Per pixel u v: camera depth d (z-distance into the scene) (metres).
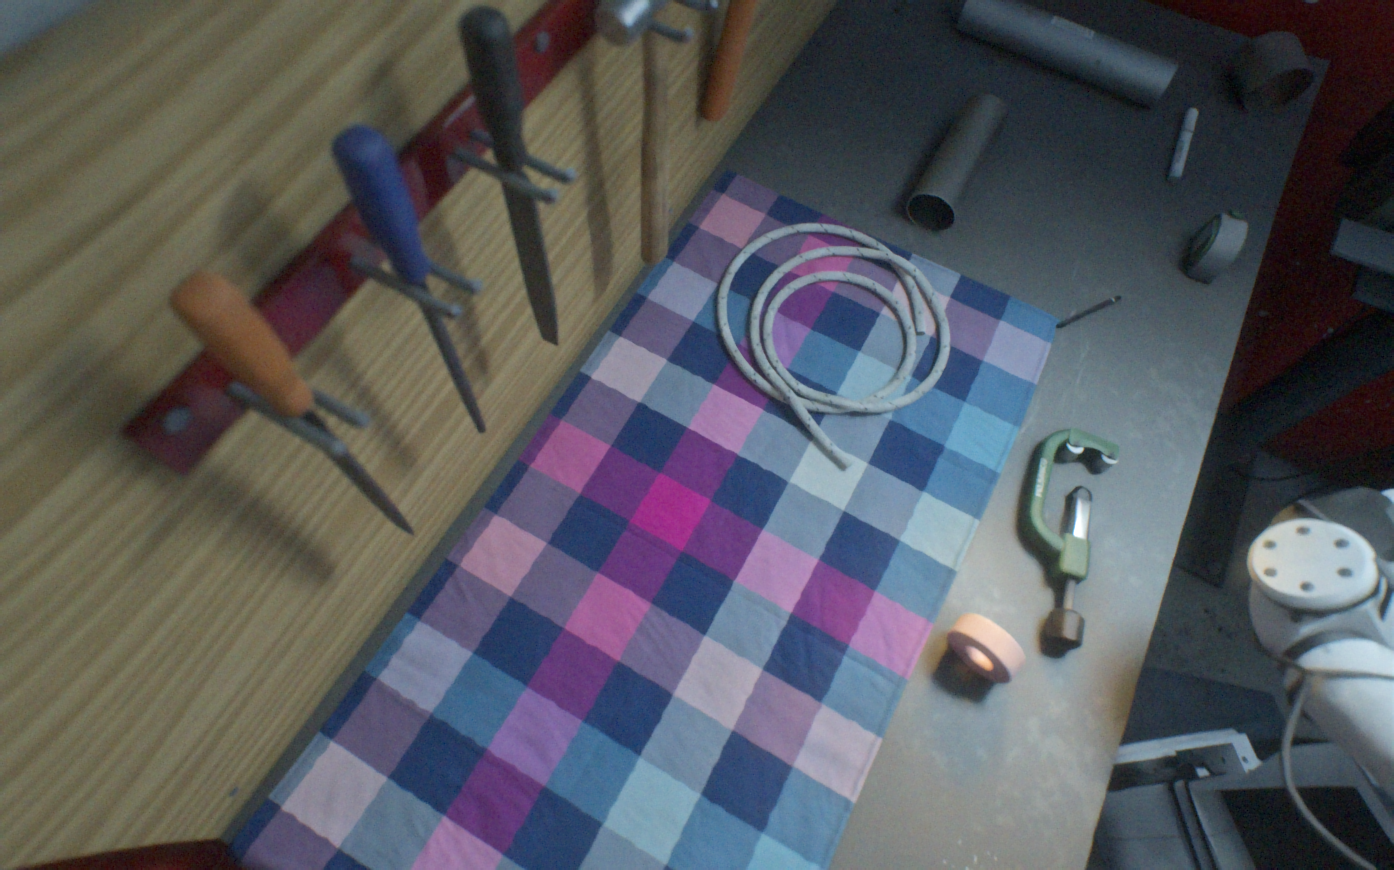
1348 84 1.285
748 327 0.988
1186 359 1.002
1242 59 1.186
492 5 0.519
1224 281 1.059
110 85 0.331
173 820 0.641
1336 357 1.378
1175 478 0.929
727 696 0.797
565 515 0.870
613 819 0.745
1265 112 1.201
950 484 0.909
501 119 0.479
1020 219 1.087
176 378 0.425
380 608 0.796
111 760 0.537
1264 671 1.736
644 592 0.837
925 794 0.769
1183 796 0.987
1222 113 1.196
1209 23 1.301
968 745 0.790
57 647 0.448
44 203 0.330
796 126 1.141
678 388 0.946
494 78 0.453
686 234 1.046
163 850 0.696
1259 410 1.545
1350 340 1.352
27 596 0.415
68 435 0.388
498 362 0.772
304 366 0.519
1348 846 0.909
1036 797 0.773
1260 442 1.603
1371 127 1.193
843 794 0.764
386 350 0.594
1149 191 1.121
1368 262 1.082
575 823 0.741
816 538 0.873
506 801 0.746
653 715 0.786
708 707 0.792
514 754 0.764
